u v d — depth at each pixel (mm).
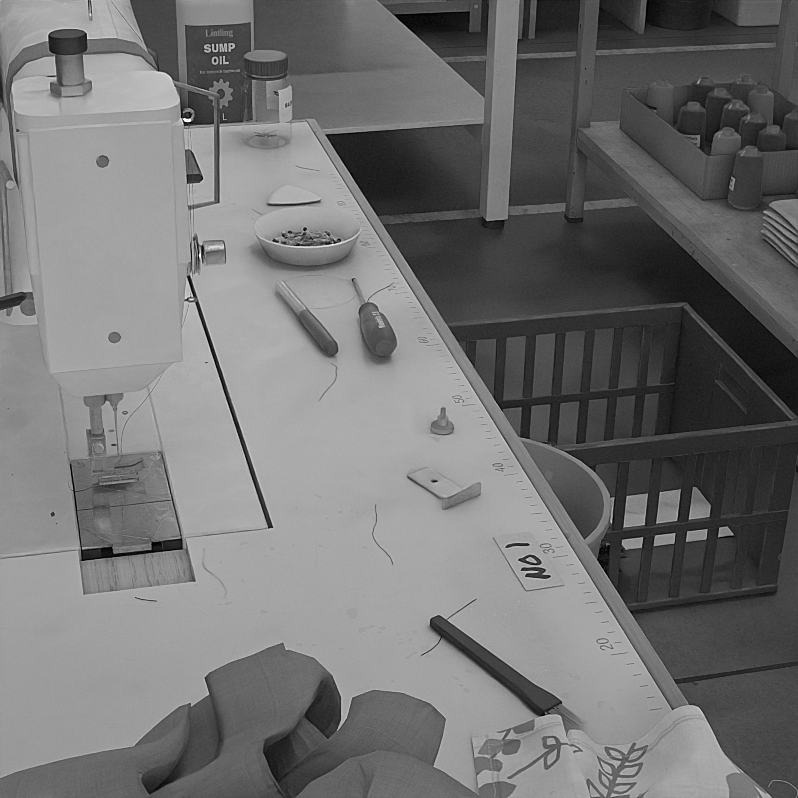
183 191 913
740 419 2282
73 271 916
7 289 1233
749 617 2194
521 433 2482
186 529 986
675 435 2074
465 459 1070
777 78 3461
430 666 869
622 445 2055
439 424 1102
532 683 849
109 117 882
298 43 3876
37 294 927
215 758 714
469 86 3584
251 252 1381
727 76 4538
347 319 1263
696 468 2452
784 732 1977
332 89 3543
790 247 2757
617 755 804
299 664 747
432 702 842
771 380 2838
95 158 888
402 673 863
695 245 2861
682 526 2144
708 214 2952
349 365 1192
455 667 869
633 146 3289
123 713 828
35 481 1034
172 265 929
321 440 1090
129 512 1003
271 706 727
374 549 971
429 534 987
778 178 3033
